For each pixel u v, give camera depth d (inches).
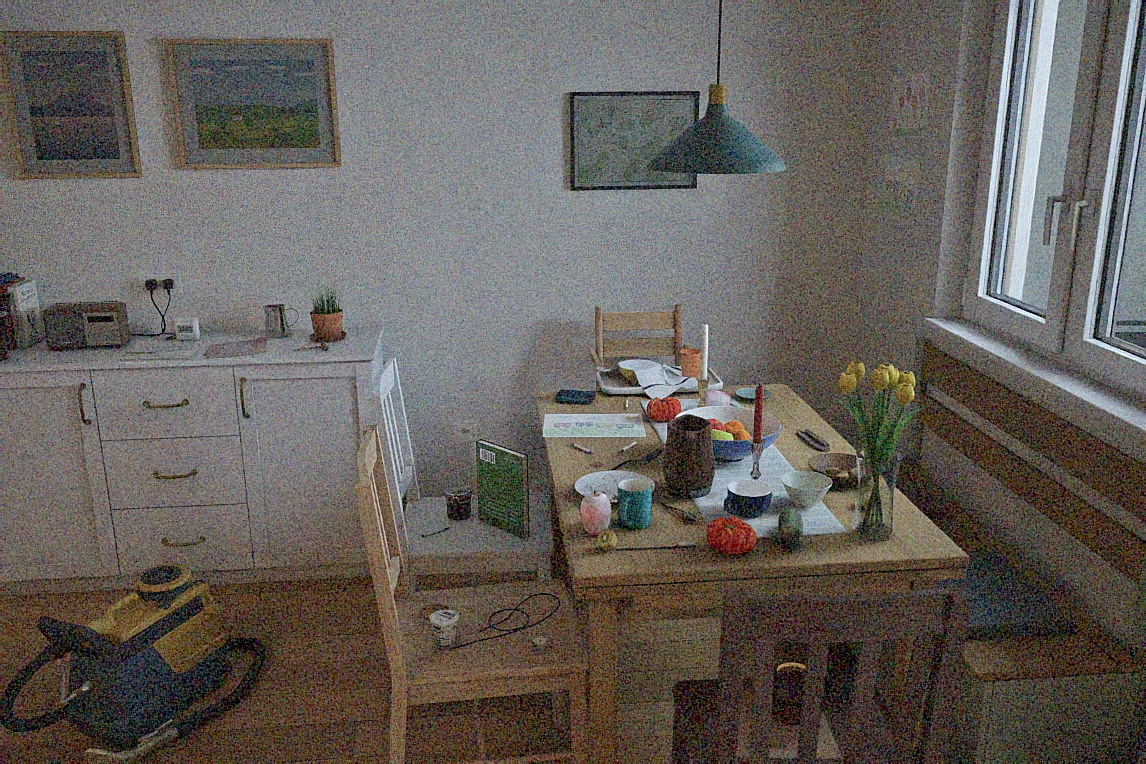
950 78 124.11
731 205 150.09
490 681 90.23
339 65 139.07
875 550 85.98
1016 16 116.43
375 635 129.63
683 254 151.46
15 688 98.46
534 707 114.43
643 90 144.10
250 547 140.70
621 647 126.44
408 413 154.17
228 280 145.80
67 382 131.68
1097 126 100.58
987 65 122.48
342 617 134.04
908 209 137.08
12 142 137.67
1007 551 111.10
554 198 147.17
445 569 113.43
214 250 144.41
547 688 91.33
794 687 80.43
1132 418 91.51
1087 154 103.24
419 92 141.12
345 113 140.92
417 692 89.42
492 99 142.37
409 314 149.86
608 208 148.37
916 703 68.08
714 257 152.07
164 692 110.20
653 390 128.23
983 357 118.41
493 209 146.73
